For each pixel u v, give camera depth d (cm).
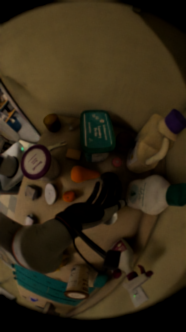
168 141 19.2
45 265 5.8
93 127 30.0
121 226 32.3
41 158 28.0
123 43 9.8
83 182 39.1
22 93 36.4
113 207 20.6
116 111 38.2
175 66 8.3
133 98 28.4
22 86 31.3
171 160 27.4
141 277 6.3
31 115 58.0
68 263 25.5
